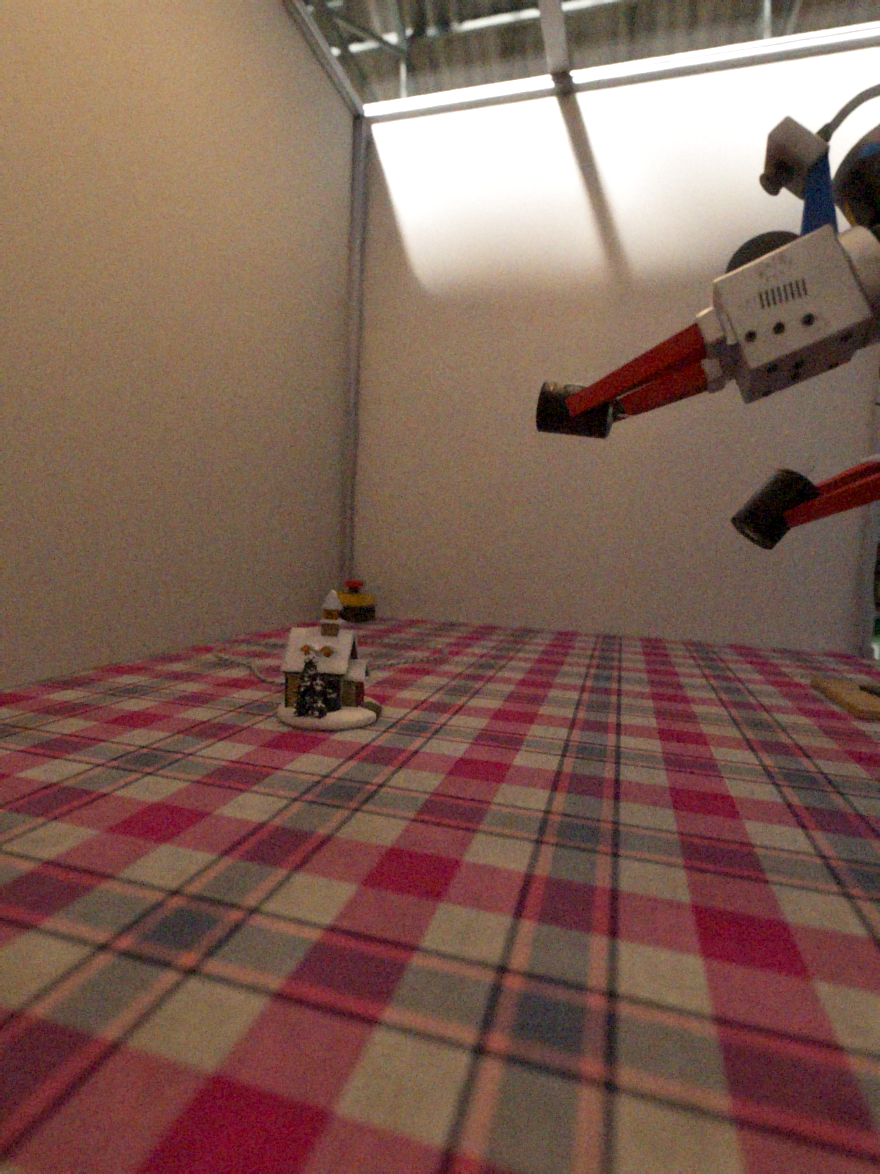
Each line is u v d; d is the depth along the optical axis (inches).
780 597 44.29
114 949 9.65
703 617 45.79
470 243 49.11
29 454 24.84
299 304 43.94
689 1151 6.80
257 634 40.30
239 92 36.11
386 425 51.87
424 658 33.62
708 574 45.54
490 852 13.19
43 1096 7.12
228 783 16.21
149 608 31.71
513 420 48.91
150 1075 7.45
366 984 9.13
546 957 9.90
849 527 42.87
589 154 46.29
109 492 28.80
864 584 42.12
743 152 43.46
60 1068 7.49
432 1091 7.40
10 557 24.33
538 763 18.71
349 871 12.20
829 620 43.51
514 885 11.95
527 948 10.10
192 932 10.14
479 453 49.80
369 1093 7.34
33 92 24.08
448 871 12.36
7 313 23.62
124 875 11.71
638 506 46.64
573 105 46.42
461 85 208.76
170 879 11.65
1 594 24.07
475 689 27.80
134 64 28.68
